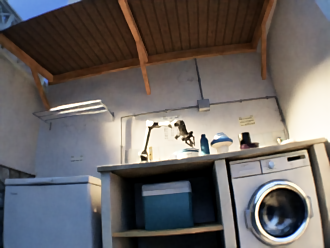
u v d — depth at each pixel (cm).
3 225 151.3
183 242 185.0
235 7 192.3
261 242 126.2
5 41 185.9
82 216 146.5
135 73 262.3
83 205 149.5
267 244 125.4
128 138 231.7
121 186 174.4
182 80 248.6
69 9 174.2
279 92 215.1
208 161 148.5
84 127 244.9
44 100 254.6
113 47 240.2
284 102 206.2
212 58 254.4
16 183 163.5
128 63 264.2
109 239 136.0
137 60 263.9
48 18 178.7
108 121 243.0
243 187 142.1
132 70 264.7
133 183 210.1
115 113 245.5
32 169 230.8
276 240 121.1
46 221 148.2
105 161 225.7
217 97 234.2
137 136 231.0
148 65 262.9
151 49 251.9
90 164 226.9
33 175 228.0
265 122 215.5
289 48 175.2
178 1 182.3
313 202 129.2
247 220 130.8
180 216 150.2
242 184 143.0
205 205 194.9
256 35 225.8
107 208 144.4
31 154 233.4
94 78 269.6
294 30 158.9
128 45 240.0
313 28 130.8
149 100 245.1
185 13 198.0
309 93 155.0
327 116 133.5
